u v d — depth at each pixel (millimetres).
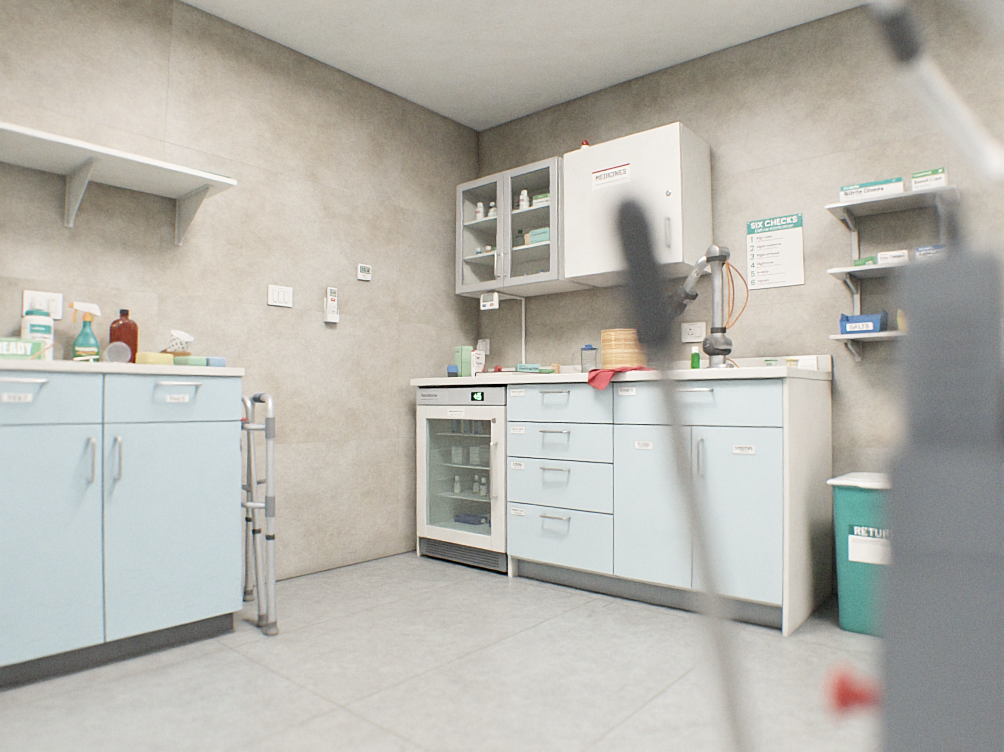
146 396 1916
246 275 2701
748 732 431
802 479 2239
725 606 423
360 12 2610
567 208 3038
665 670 1855
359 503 3129
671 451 414
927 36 2371
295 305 2883
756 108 2799
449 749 1424
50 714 1512
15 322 2045
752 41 2812
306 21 2663
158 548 1928
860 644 2009
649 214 390
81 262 2206
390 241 3316
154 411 1933
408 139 3422
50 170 2108
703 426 2332
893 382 2437
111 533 1825
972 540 378
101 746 1380
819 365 2594
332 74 3049
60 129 2152
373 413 3210
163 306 2430
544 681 1790
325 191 3014
